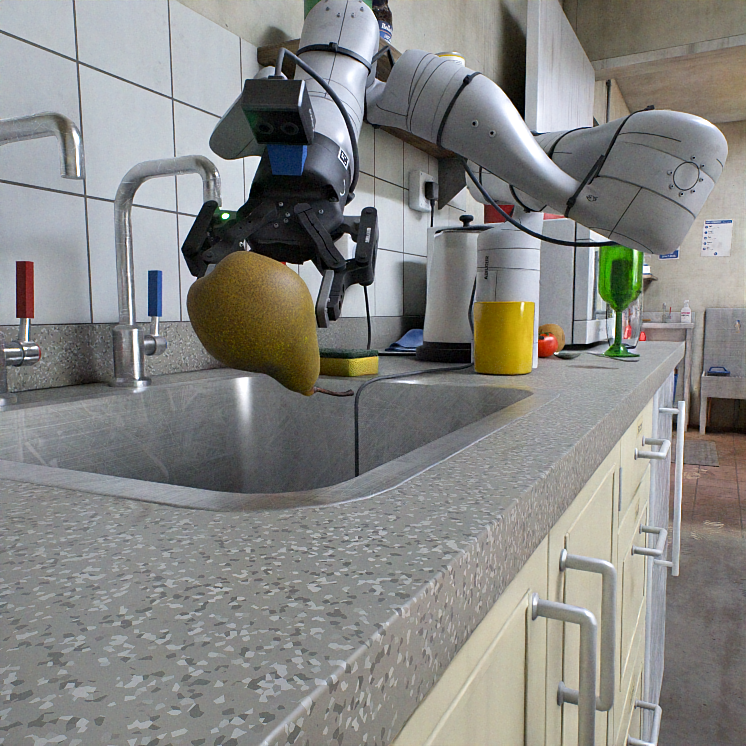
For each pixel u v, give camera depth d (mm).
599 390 715
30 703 151
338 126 544
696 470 4113
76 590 211
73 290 786
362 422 816
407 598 203
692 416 5716
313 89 563
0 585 215
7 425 582
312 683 157
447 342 1089
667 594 2339
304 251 496
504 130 587
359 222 497
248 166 1062
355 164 551
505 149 588
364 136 1396
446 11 1784
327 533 262
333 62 585
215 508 292
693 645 1990
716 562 2633
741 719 1640
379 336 1476
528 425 502
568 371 931
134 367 769
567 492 412
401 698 197
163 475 741
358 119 584
